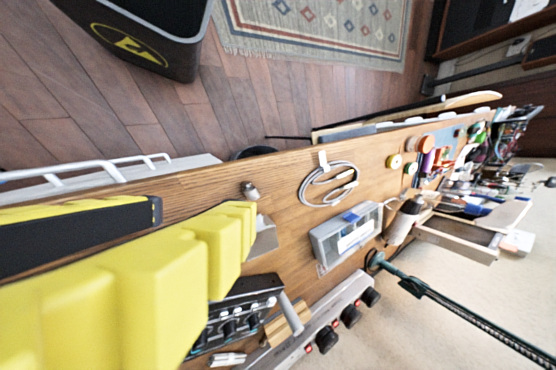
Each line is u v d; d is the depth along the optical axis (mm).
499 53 1334
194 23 490
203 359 217
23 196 175
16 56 445
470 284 431
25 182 523
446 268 485
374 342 345
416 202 304
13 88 458
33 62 461
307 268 279
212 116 738
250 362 261
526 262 467
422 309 391
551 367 227
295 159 187
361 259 394
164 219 136
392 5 1065
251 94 794
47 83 485
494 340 321
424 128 339
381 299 427
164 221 136
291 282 267
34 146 510
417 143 300
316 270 297
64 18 464
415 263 517
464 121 459
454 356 308
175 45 377
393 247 500
